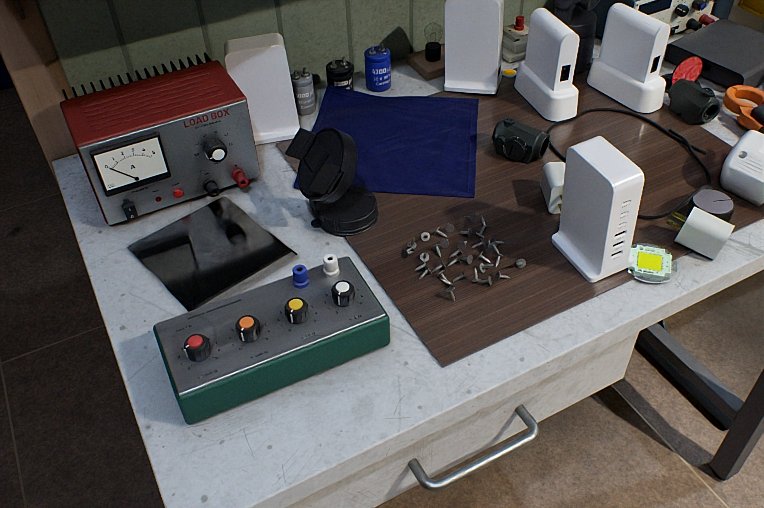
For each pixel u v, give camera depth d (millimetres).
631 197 630
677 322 1695
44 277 1865
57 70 813
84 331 1726
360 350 628
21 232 1998
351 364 634
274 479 555
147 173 744
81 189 829
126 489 1421
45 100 827
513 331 653
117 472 1448
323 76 993
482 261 720
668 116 901
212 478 557
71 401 1578
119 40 829
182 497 546
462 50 926
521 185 808
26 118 2429
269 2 888
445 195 797
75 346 1692
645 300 680
